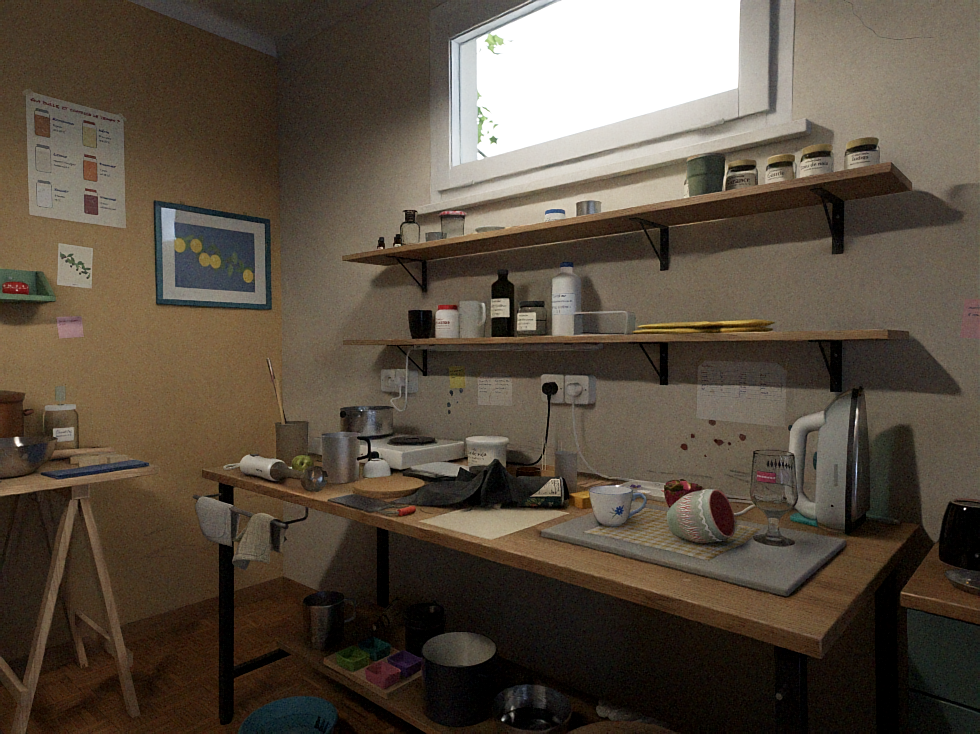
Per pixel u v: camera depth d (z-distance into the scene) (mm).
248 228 2826
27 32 2248
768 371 1518
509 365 2049
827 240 1432
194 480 2672
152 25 2540
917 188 1323
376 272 2489
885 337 1177
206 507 1809
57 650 2321
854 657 1417
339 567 2688
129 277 2481
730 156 1570
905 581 1351
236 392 2800
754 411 1541
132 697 1990
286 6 2624
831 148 1314
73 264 2344
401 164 2378
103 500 2426
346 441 1704
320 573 2781
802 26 1462
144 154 2518
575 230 1708
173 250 2593
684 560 1049
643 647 1753
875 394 1377
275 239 2929
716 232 1595
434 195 2265
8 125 2208
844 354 1414
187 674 2242
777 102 1498
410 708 1707
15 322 2223
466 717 1622
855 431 1236
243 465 1805
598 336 1577
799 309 1472
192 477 2666
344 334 2636
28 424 2253
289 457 1997
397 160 2392
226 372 2766
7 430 2037
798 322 1474
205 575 2714
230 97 2770
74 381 2351
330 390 2709
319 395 2764
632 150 1745
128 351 2481
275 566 2951
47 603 1822
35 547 2275
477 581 2161
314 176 2754
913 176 1328
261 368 2885
